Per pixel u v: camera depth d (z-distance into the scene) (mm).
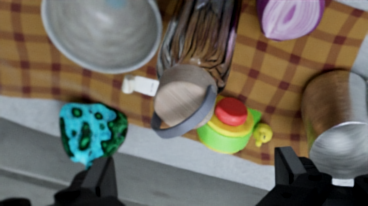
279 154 221
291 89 693
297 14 572
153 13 576
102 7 606
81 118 674
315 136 601
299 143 749
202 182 888
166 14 629
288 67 671
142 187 842
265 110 715
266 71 677
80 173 215
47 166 811
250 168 784
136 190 834
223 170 789
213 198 871
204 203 858
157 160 782
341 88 629
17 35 654
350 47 650
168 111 441
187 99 433
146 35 598
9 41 659
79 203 161
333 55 659
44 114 734
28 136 840
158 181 860
